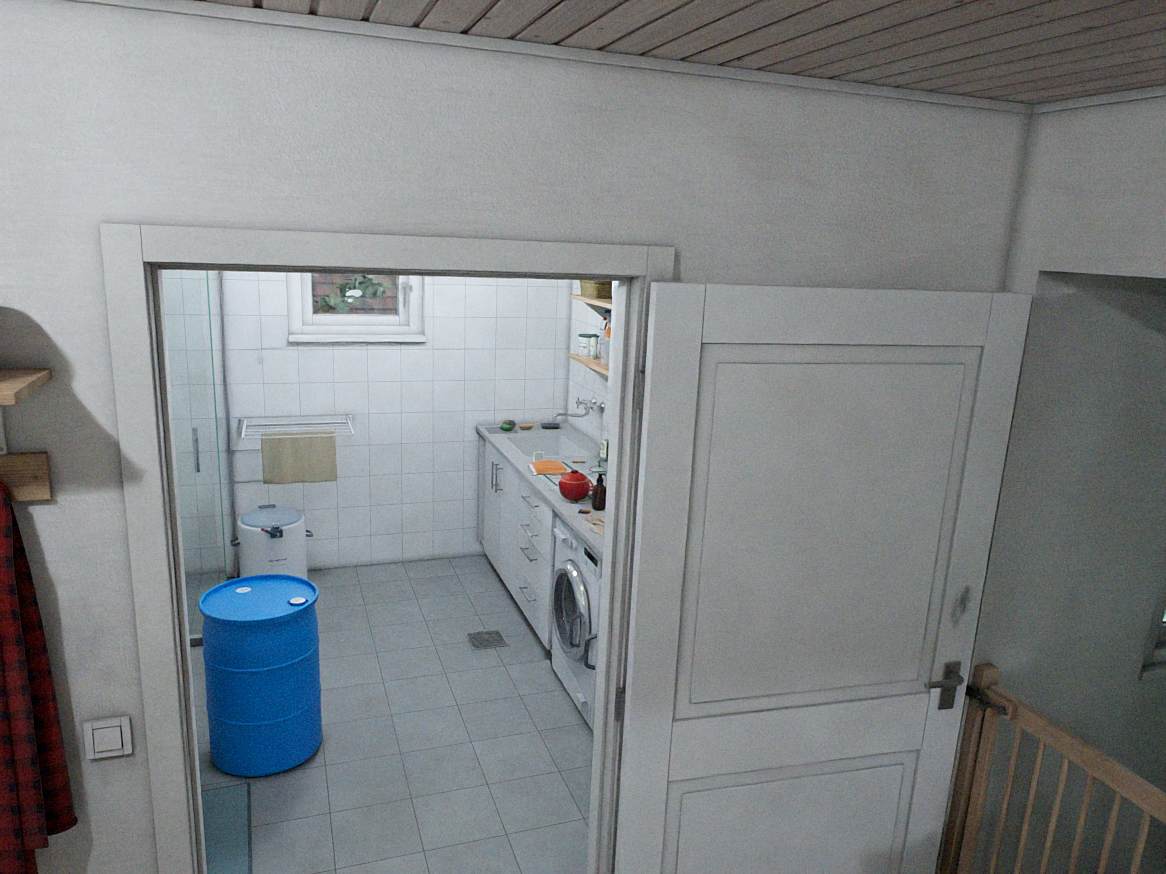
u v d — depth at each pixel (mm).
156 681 1718
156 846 1802
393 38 1582
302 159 1590
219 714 3281
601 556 3399
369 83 1597
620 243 1842
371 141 1623
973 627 2271
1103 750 2690
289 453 4767
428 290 5171
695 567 2016
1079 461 2340
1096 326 2239
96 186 1489
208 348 4832
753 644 2106
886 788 2336
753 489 1998
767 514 2024
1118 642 2585
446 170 1682
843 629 2166
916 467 2101
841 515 2079
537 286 5397
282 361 4984
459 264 1721
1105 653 2577
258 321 4887
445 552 5623
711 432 1940
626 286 1918
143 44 1462
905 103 1997
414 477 5426
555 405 5635
